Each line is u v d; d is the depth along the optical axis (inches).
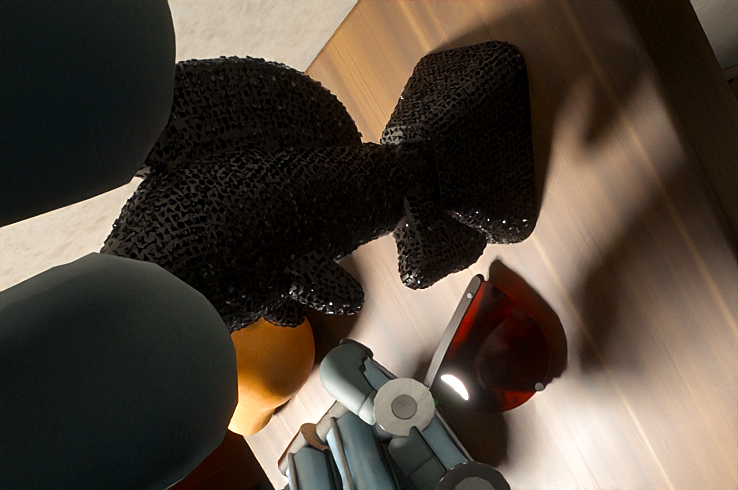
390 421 8.56
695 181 9.21
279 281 8.17
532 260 11.29
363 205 9.02
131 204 7.47
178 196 7.32
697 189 9.24
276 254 8.00
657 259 10.00
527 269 11.42
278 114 8.43
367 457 9.07
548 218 10.78
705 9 24.65
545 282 11.32
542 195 10.66
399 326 13.85
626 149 9.58
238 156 7.95
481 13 9.98
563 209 10.55
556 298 11.33
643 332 10.65
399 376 14.52
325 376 8.78
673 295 10.09
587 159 9.98
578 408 12.04
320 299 8.37
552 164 10.34
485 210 10.44
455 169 9.98
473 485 8.38
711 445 10.79
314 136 8.78
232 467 44.81
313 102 8.75
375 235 9.55
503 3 9.72
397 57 11.15
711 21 26.98
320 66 12.18
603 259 10.52
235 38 10.57
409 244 9.52
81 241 14.63
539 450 13.03
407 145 9.90
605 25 9.04
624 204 9.94
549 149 10.26
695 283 9.82
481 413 13.53
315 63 12.22
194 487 42.87
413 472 8.69
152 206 7.27
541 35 9.60
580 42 9.32
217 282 7.51
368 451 9.17
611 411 11.65
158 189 7.35
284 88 8.46
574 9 9.18
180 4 9.14
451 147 9.84
